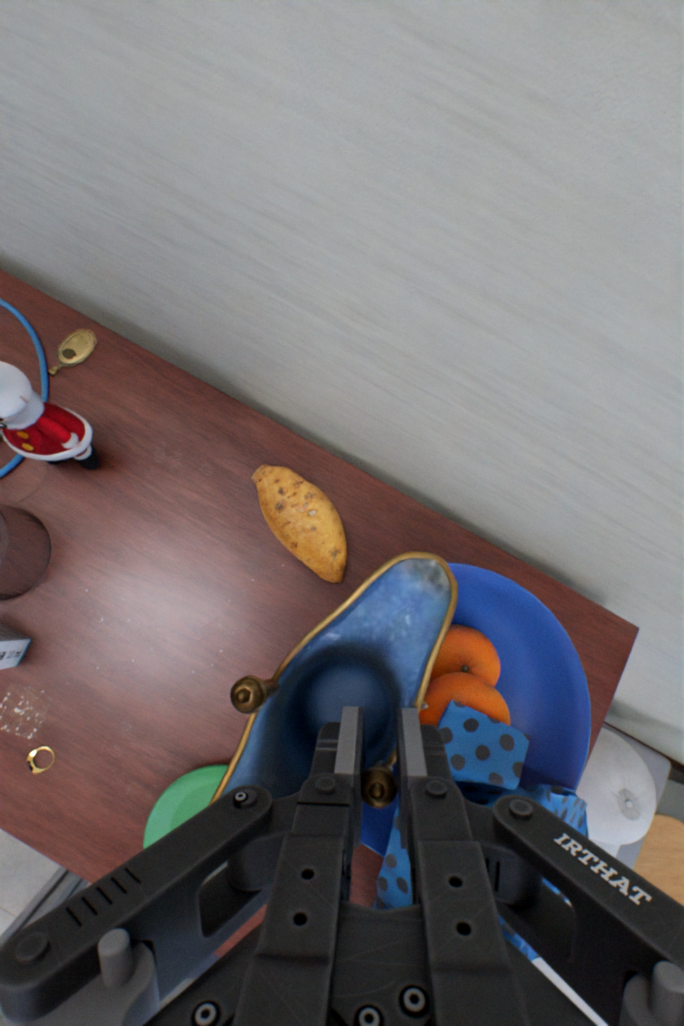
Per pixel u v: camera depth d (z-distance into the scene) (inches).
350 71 6.28
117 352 17.41
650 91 4.88
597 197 6.15
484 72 5.52
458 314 9.37
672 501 11.08
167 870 3.62
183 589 15.93
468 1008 2.35
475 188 6.91
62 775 14.41
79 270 16.31
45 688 14.88
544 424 11.05
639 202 5.93
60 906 3.29
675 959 2.77
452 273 8.54
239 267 11.61
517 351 9.44
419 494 18.99
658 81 4.76
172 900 3.50
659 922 3.03
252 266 11.31
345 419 16.31
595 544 15.06
